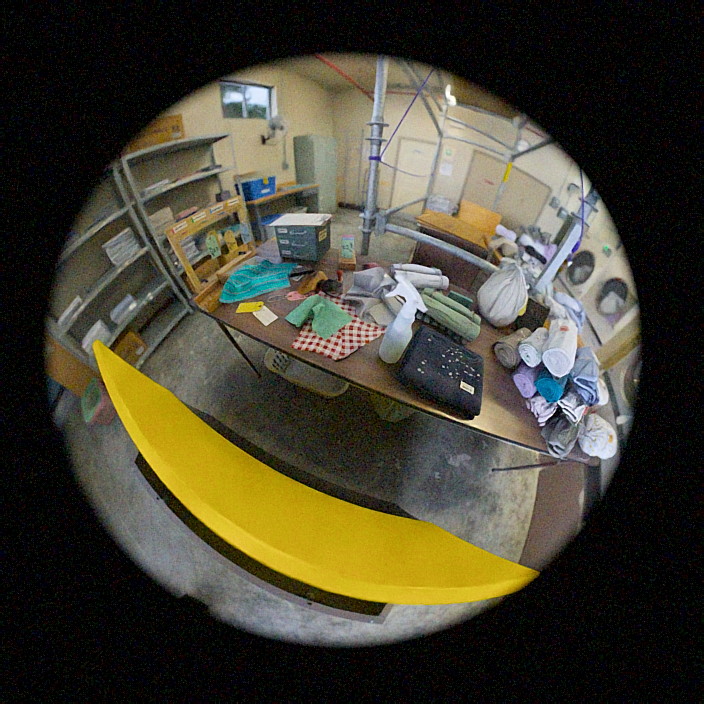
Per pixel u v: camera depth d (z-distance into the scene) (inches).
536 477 30.81
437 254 46.71
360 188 139.69
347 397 49.29
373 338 24.10
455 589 3.33
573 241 12.85
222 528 5.49
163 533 20.01
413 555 7.74
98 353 10.69
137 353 46.55
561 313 26.71
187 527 14.25
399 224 137.18
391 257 95.62
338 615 8.59
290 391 49.66
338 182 141.17
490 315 26.54
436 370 19.84
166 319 60.25
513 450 37.78
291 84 36.86
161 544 17.50
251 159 63.51
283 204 107.62
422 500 33.30
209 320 64.75
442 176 100.18
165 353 54.60
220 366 52.99
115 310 35.43
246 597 14.94
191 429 17.19
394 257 95.91
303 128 73.25
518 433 16.28
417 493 34.47
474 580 3.67
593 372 10.34
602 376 32.48
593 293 42.35
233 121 37.69
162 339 58.57
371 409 47.46
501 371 21.81
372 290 28.97
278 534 6.87
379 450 41.22
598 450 8.48
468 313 24.26
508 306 22.76
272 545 5.56
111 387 8.83
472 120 48.13
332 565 5.39
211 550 12.99
